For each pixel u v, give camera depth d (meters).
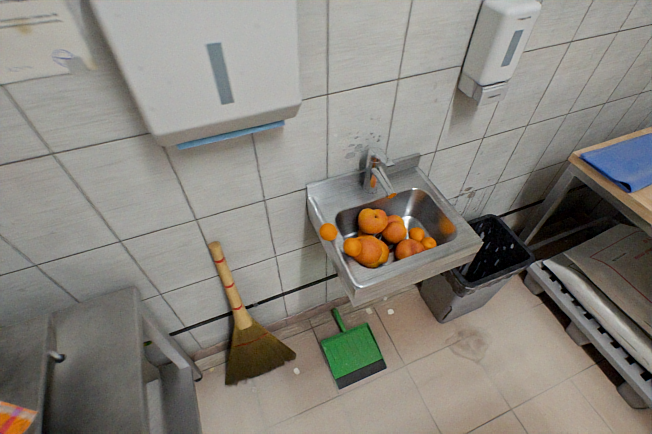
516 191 1.649
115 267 0.997
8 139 0.655
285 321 1.673
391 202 1.119
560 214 2.098
